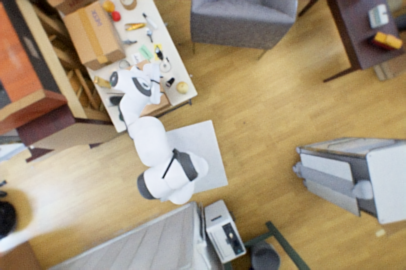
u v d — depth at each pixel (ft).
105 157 6.843
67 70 4.189
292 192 6.817
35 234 6.953
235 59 6.694
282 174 6.801
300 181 6.802
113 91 4.353
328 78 6.380
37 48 3.021
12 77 2.687
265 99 6.726
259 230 6.870
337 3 5.051
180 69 4.323
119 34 4.313
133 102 2.757
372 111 6.703
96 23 3.879
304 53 6.665
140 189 2.153
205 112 6.760
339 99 6.701
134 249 5.352
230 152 6.794
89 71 4.344
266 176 6.808
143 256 4.745
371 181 3.908
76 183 6.881
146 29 4.198
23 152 6.865
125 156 6.835
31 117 3.076
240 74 6.708
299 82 6.697
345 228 6.838
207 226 5.407
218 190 6.840
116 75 2.660
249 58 6.688
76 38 3.892
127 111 2.825
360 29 5.053
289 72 6.689
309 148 5.915
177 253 4.190
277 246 6.881
